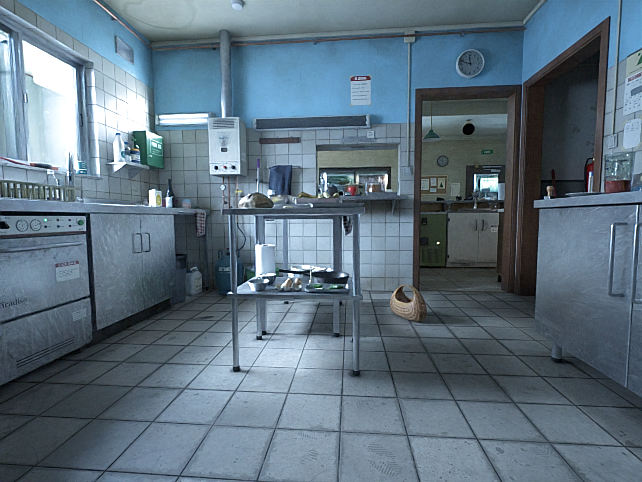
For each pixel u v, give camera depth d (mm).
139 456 1099
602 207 1357
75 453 1115
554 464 1051
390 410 1351
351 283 1906
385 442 1159
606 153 2177
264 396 1463
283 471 1030
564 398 1431
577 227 1506
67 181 2264
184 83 3549
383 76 3359
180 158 3617
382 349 1974
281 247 3591
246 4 2921
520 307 2863
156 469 1041
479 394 1468
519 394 1466
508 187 3399
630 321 1223
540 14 2930
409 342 2081
